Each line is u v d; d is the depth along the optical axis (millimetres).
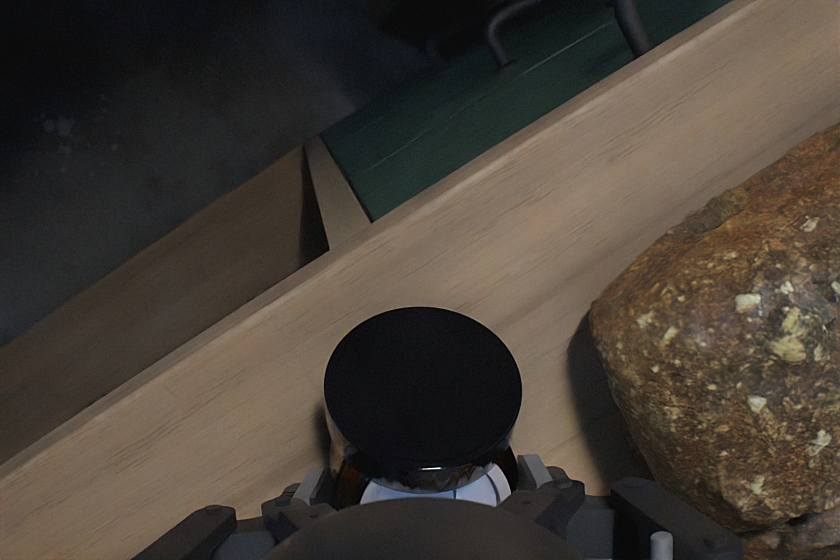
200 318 1024
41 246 1062
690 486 227
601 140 251
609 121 250
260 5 1041
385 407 217
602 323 235
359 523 110
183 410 248
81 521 251
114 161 1055
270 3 1043
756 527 219
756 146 262
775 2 251
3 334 1080
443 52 1101
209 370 246
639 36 337
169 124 1057
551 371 268
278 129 1086
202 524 186
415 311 243
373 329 237
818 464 203
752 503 214
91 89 1026
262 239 1015
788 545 222
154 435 248
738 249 218
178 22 1026
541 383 268
